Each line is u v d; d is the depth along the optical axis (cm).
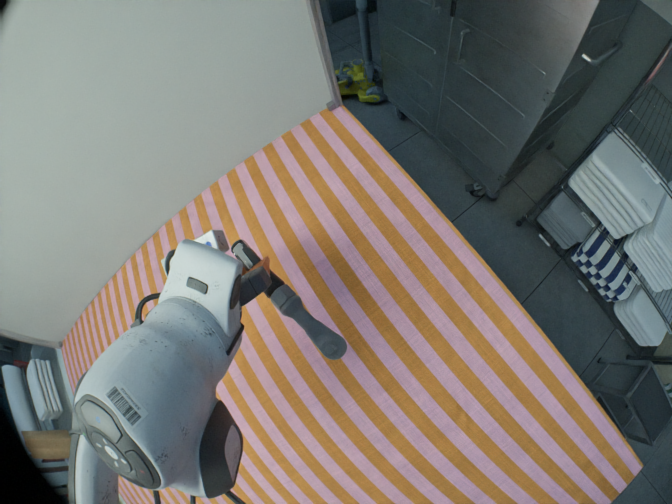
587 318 124.4
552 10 50.8
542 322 125.7
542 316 127.0
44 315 26.8
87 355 36.8
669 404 63.4
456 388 41.4
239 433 15.8
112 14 16.6
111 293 46.1
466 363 43.2
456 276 49.8
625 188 76.5
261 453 34.8
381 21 113.8
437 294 48.5
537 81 71.7
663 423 59.6
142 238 50.9
